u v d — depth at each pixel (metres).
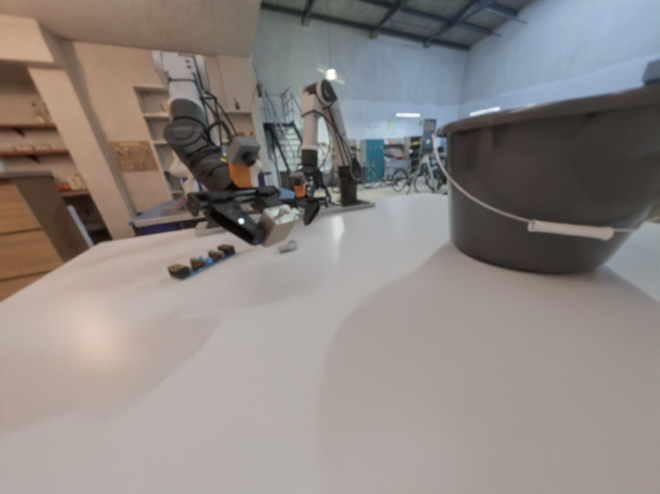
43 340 0.277
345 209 0.845
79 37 2.418
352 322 0.272
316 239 0.567
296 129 6.819
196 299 0.342
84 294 0.378
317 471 0.144
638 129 0.217
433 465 0.143
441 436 0.157
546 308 0.274
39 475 0.151
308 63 7.348
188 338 0.264
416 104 9.670
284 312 0.299
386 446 0.154
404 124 9.748
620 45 6.253
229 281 0.389
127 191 3.089
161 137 3.039
